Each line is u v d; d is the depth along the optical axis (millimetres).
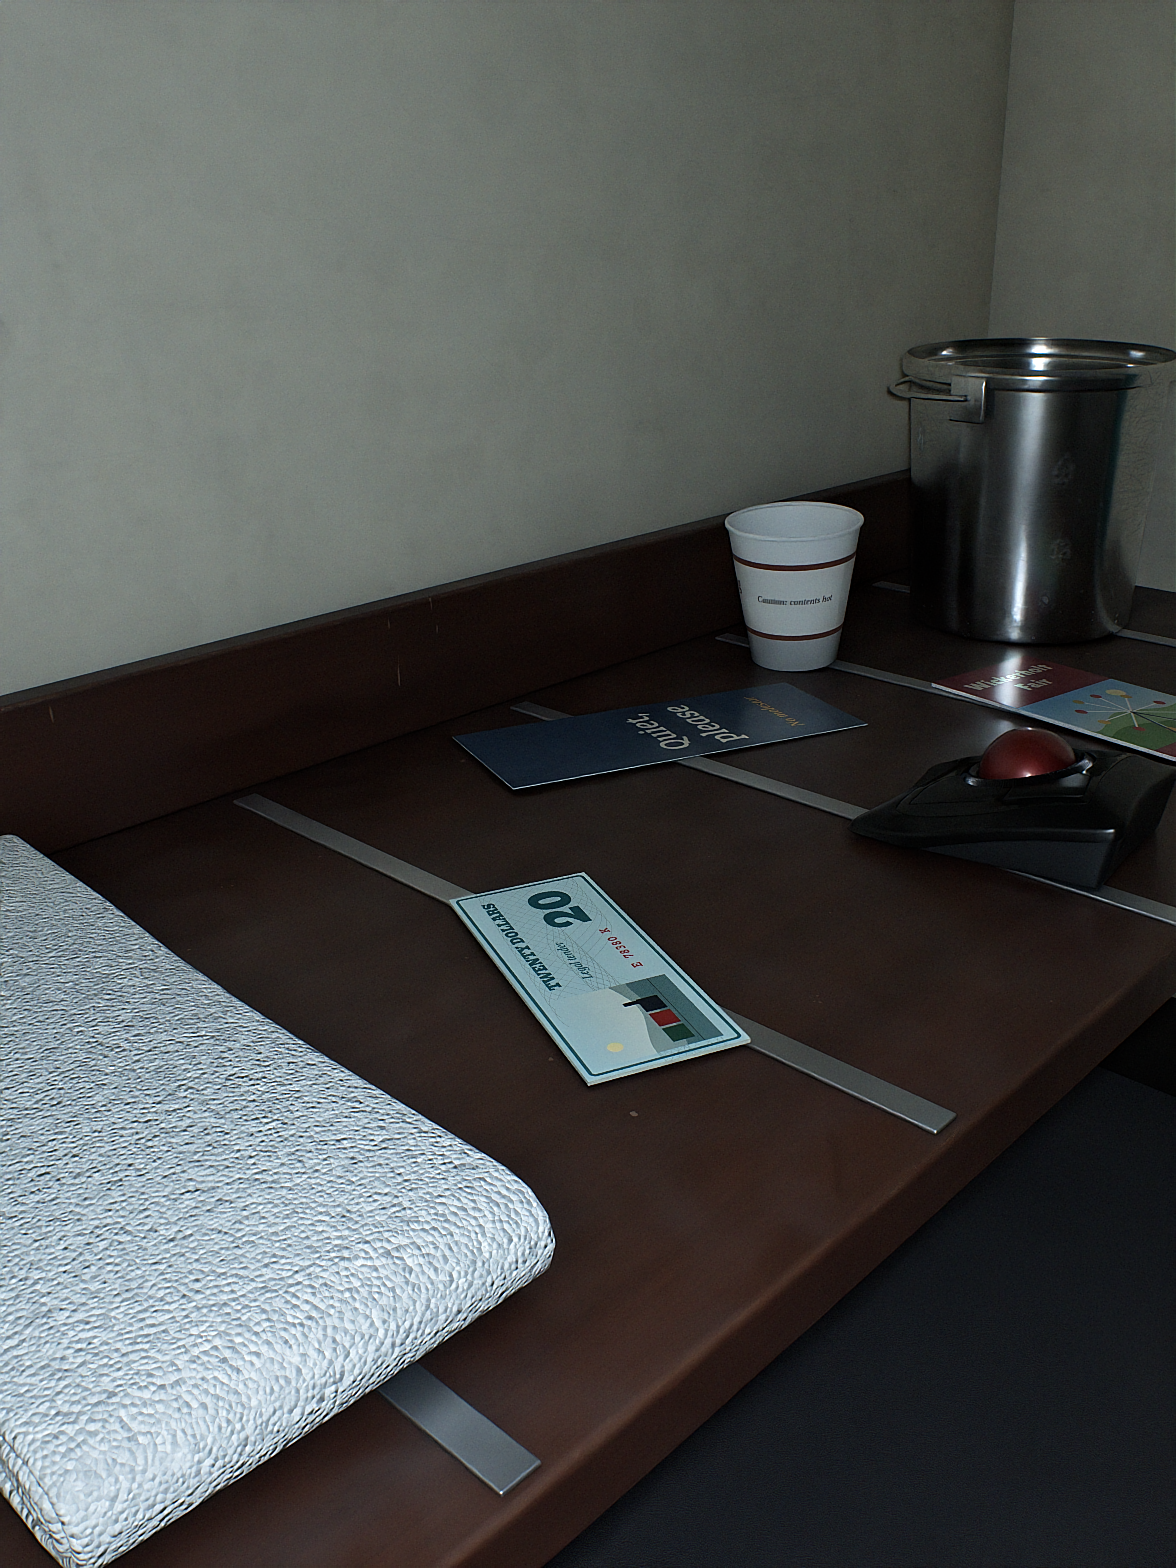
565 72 841
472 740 824
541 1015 548
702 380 1002
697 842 702
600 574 930
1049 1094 536
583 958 589
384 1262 372
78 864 686
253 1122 424
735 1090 508
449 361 835
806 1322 435
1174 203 1124
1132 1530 907
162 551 731
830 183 1049
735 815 732
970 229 1202
